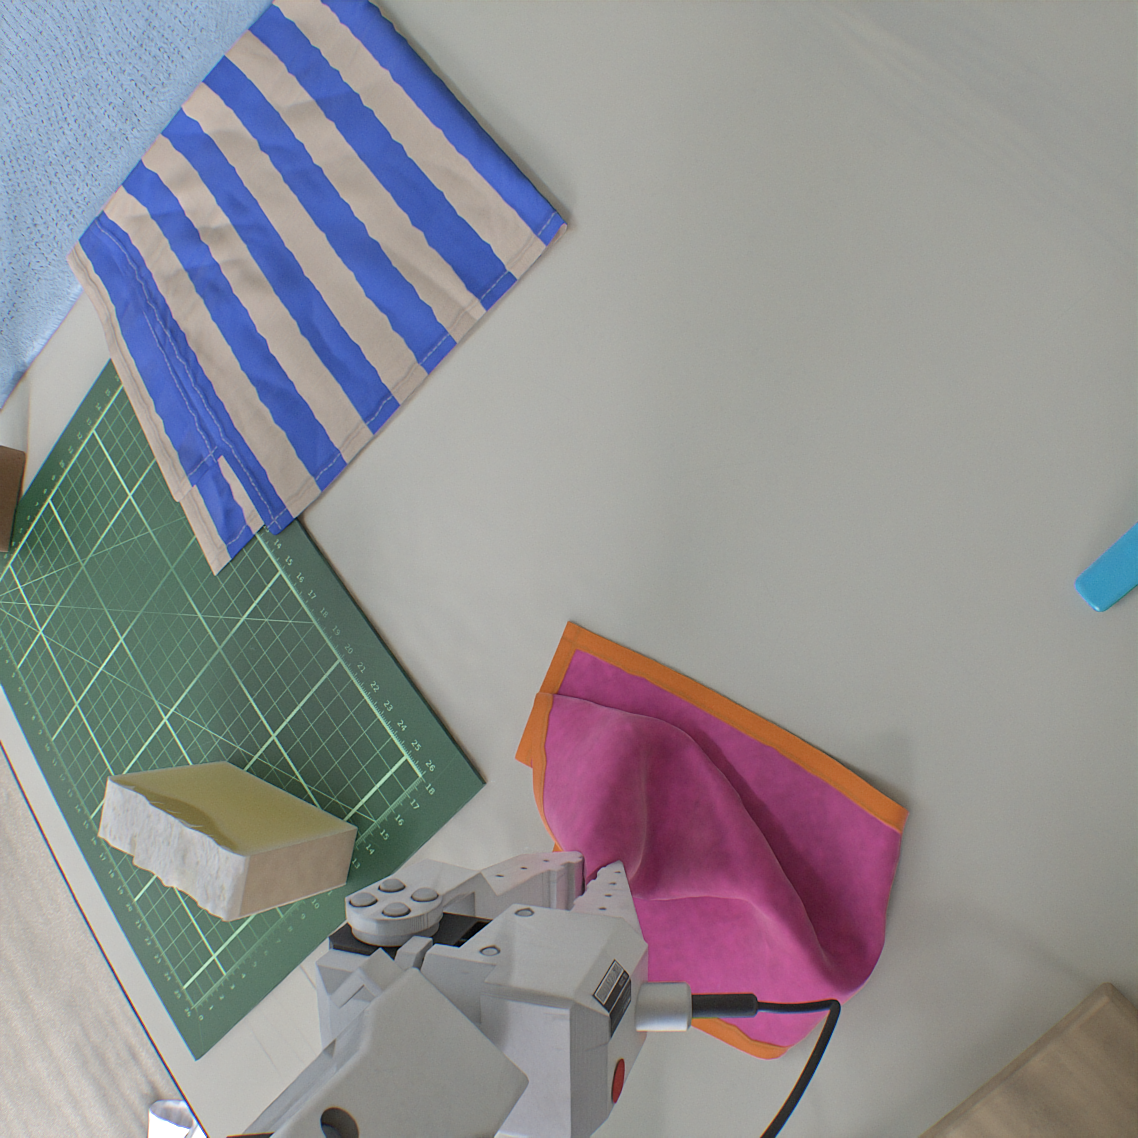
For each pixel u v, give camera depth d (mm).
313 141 409
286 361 406
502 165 360
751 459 319
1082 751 269
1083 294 275
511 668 354
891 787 293
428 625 371
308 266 404
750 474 318
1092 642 269
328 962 197
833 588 304
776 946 288
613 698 333
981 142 290
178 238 445
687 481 328
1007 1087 258
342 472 394
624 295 342
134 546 445
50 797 472
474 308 367
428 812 362
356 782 378
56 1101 1769
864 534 301
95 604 456
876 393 302
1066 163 278
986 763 281
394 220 385
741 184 325
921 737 290
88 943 1725
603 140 350
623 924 209
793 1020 287
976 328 289
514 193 358
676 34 339
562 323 353
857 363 305
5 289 513
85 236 473
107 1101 1693
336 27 409
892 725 294
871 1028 290
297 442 402
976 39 291
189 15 459
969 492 287
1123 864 261
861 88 308
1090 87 275
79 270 475
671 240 335
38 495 484
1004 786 278
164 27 468
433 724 363
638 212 342
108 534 454
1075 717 270
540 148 362
